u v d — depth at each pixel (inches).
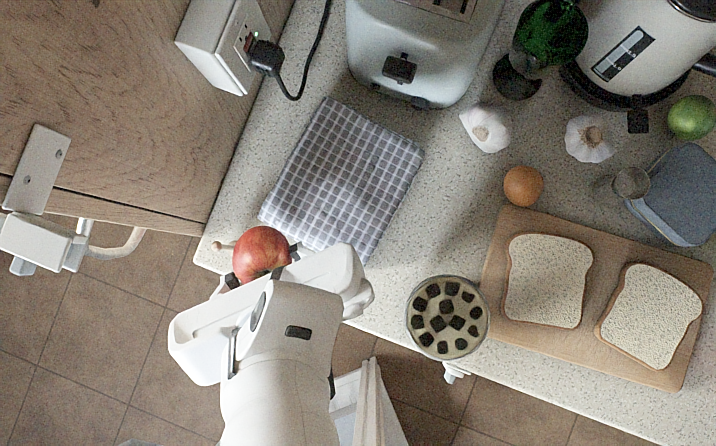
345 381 58.93
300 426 15.23
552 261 27.51
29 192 14.11
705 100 26.76
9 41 11.80
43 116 13.80
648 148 28.72
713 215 26.44
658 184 26.61
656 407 28.06
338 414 56.04
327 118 26.45
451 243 28.88
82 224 20.30
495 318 27.98
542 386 28.34
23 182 13.73
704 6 20.34
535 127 29.00
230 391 17.04
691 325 27.58
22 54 12.32
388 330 28.78
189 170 24.61
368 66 25.81
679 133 27.48
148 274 65.86
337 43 29.63
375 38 22.80
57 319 66.00
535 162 28.92
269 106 29.60
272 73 21.95
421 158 26.80
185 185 24.80
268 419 15.30
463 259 28.81
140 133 19.03
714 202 26.47
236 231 29.34
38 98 13.38
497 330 27.95
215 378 21.08
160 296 65.67
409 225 29.01
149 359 65.36
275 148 29.48
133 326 65.62
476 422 63.52
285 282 17.62
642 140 28.76
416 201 29.05
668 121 27.86
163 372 65.22
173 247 65.90
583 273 27.42
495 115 27.17
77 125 15.34
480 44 22.22
